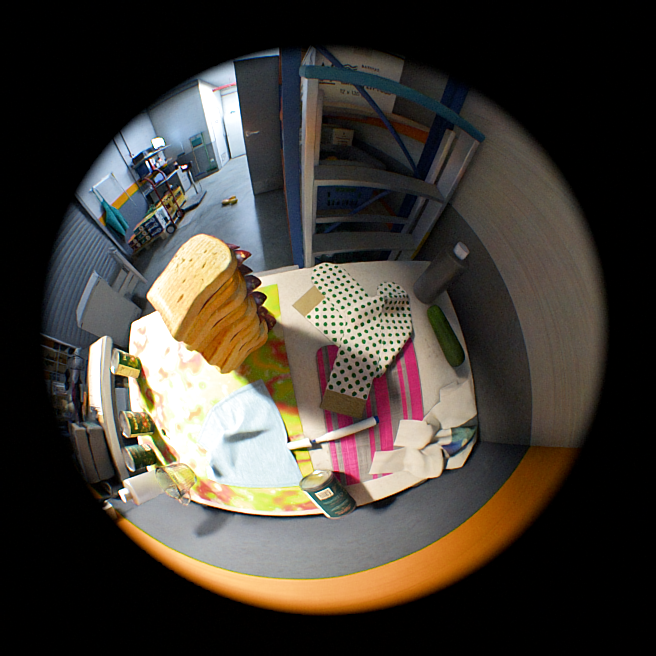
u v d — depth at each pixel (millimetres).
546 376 131
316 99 82
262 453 265
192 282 144
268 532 182
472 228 319
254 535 159
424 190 310
